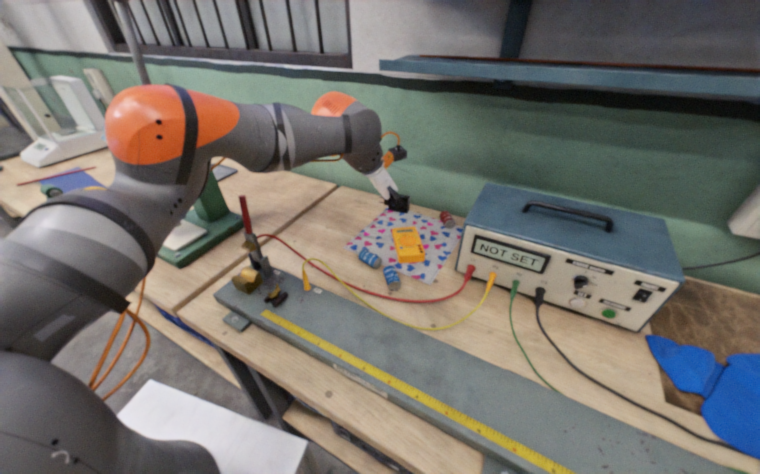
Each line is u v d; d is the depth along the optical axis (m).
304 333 0.578
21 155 1.388
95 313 0.368
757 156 0.561
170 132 0.436
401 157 0.840
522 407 0.464
